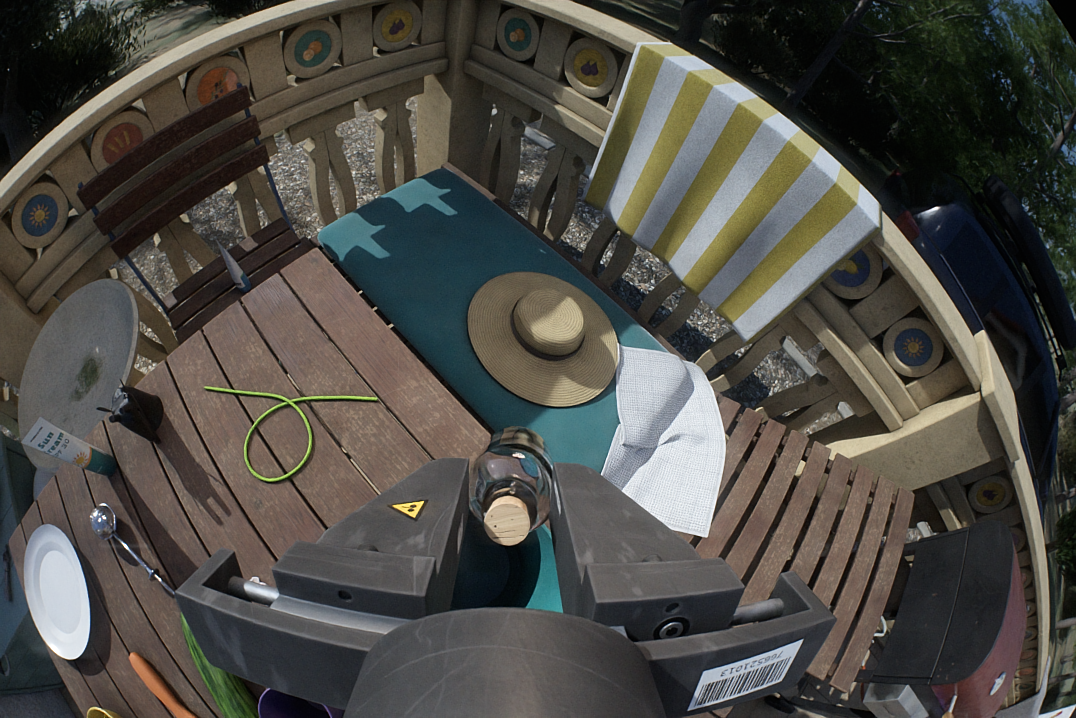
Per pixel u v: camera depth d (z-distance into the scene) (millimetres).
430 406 474
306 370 465
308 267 528
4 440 418
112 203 475
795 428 1017
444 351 930
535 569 302
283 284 510
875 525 632
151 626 284
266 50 586
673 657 57
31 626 299
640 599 67
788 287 750
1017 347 1345
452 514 109
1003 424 377
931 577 485
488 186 1384
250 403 432
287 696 273
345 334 494
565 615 54
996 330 1302
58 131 309
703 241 850
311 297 509
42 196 347
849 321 693
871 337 672
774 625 60
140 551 319
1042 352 961
